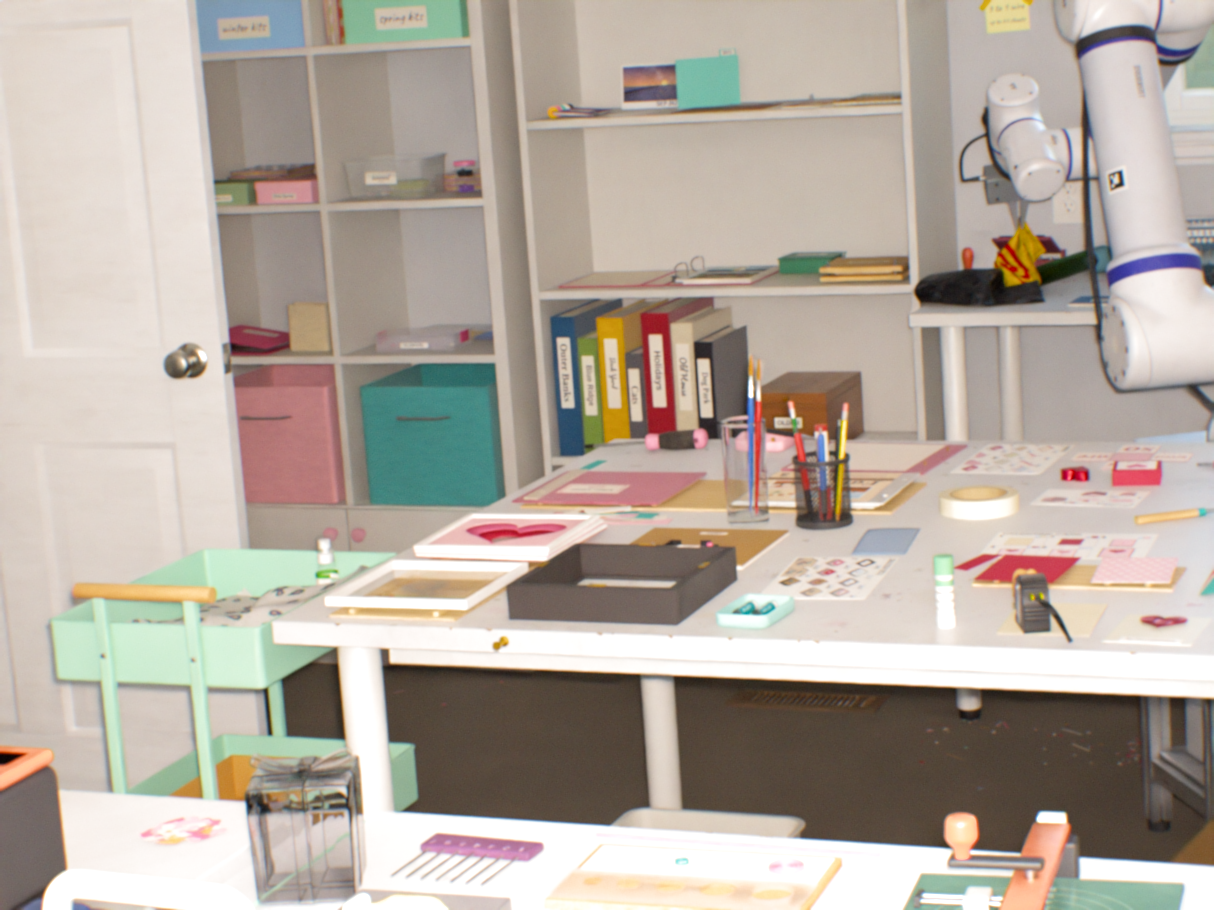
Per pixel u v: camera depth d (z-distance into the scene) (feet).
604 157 19.828
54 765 16.168
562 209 19.470
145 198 15.166
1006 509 11.943
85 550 15.781
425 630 10.693
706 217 19.617
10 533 15.930
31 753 6.330
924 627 10.139
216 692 15.654
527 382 19.493
